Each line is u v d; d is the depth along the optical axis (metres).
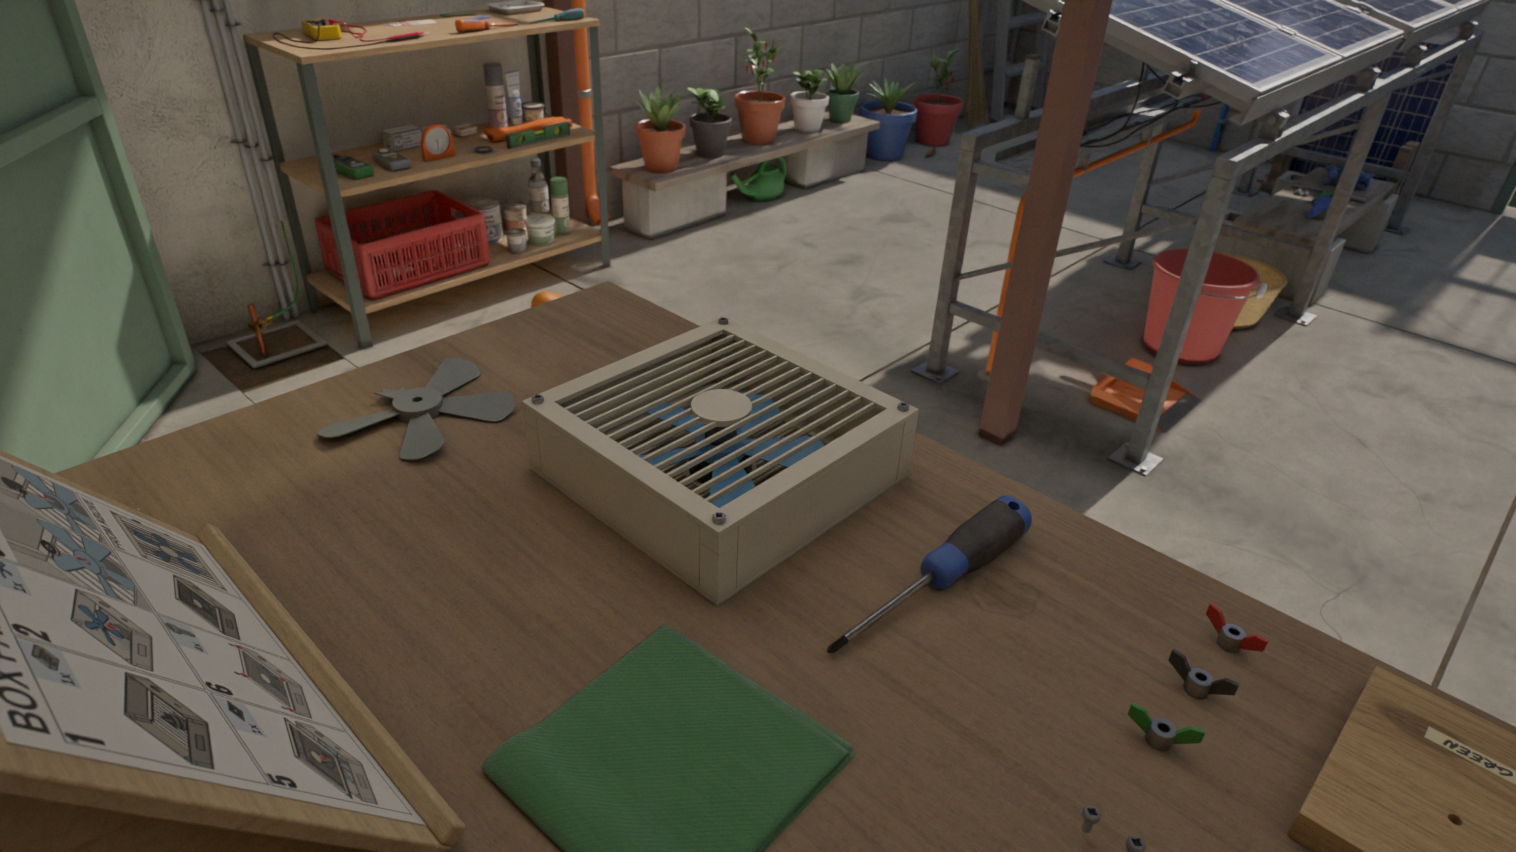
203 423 0.793
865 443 0.685
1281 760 0.535
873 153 4.343
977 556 0.648
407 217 2.919
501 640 0.594
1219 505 2.156
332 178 2.395
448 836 0.461
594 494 0.690
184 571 0.565
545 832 0.479
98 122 2.117
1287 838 0.493
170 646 0.453
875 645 0.601
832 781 0.514
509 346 0.926
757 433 0.801
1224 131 4.620
